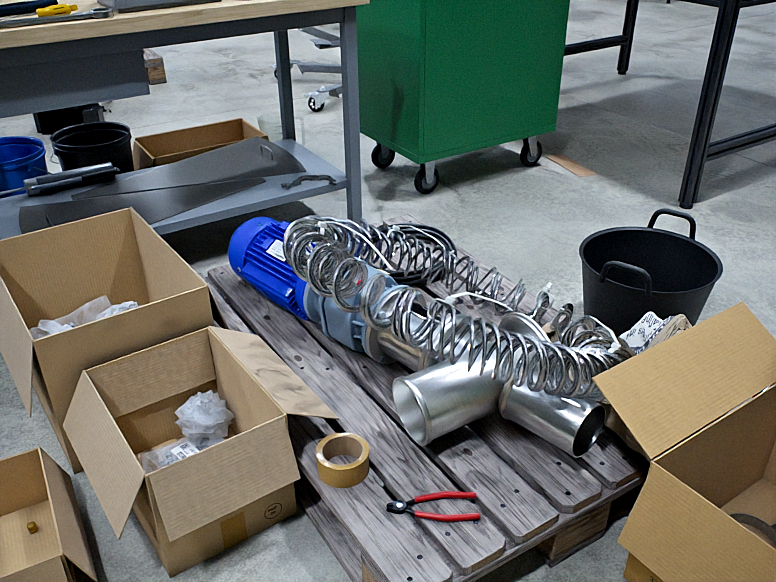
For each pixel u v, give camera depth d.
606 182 2.960
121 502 1.274
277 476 1.370
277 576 1.373
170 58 4.737
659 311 1.838
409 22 2.496
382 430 1.503
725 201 2.796
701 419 1.290
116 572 1.383
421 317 1.559
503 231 2.591
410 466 1.415
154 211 2.267
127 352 1.548
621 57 4.299
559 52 2.837
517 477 1.390
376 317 1.585
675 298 1.810
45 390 1.532
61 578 1.251
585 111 3.746
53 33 1.776
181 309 1.581
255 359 1.552
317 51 4.873
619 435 1.441
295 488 1.532
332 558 1.407
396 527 1.289
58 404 1.505
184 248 2.497
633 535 1.239
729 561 1.112
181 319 1.591
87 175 2.412
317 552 1.420
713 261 1.945
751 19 5.666
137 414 1.603
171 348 1.582
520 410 1.383
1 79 1.830
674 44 4.979
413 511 1.308
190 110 3.801
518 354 1.452
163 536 1.317
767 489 1.545
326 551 1.421
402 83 2.639
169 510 1.264
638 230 2.093
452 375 1.405
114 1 1.856
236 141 2.897
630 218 2.674
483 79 2.695
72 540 1.320
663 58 4.657
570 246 2.491
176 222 2.218
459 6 2.501
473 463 1.422
